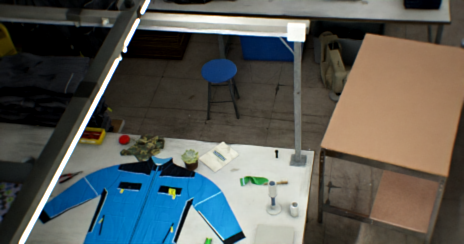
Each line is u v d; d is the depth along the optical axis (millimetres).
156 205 3631
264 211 3532
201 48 5850
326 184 4516
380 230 4187
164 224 3526
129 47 5748
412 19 4721
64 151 1875
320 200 4076
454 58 4154
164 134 5051
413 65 4142
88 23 3308
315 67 5491
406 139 3665
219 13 5042
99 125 4666
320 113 5061
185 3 5174
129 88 5518
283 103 5189
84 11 3277
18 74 4445
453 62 4126
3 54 5101
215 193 3657
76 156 3992
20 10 3337
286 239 3345
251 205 3572
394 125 3757
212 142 3969
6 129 4241
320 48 5389
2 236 1639
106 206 3662
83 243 3487
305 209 3516
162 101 5350
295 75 3258
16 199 1727
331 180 4539
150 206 3630
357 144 3671
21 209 1699
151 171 3830
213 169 3790
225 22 3090
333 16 4848
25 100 4433
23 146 4105
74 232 3552
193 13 5098
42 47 5727
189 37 5965
